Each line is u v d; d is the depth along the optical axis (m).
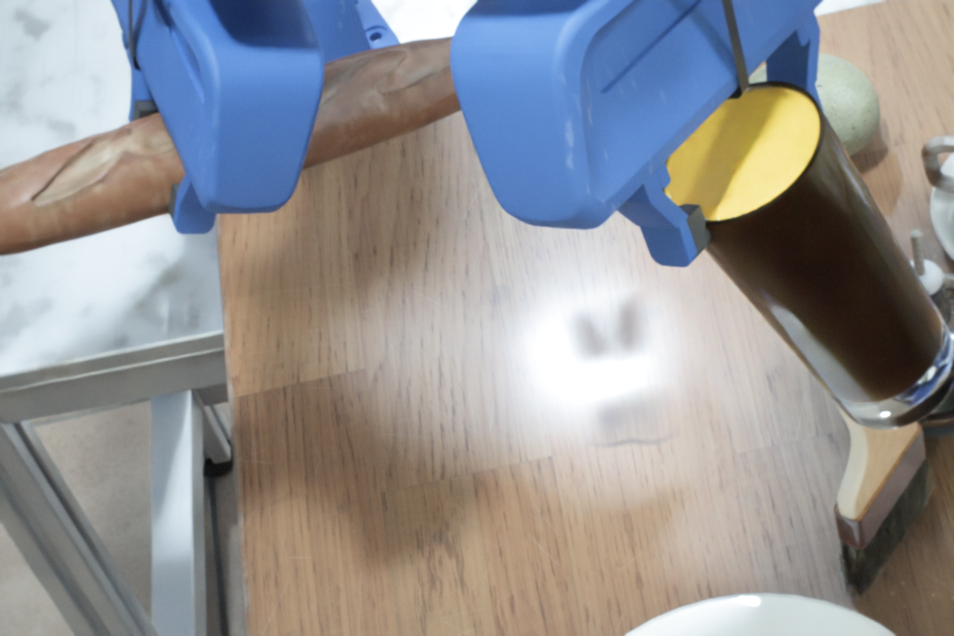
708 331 1.319
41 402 1.593
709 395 1.294
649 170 0.849
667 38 0.851
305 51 1.024
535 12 0.814
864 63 1.411
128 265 1.599
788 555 1.227
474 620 1.240
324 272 1.397
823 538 1.228
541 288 1.359
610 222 1.377
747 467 1.263
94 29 1.740
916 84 1.394
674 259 0.890
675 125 0.857
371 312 1.373
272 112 1.018
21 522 1.693
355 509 1.295
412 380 1.339
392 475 1.304
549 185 0.824
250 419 1.345
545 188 0.826
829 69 1.334
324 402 1.341
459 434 1.311
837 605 1.184
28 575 2.247
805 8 0.911
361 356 1.355
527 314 1.350
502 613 1.240
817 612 1.186
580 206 0.823
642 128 0.844
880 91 1.396
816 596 1.209
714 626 1.195
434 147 1.437
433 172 1.425
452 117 1.448
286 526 1.297
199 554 2.076
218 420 2.243
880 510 1.169
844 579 1.212
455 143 1.436
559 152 0.813
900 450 1.168
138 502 2.273
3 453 1.629
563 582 1.243
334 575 1.273
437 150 1.435
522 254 1.376
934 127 1.372
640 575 1.237
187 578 2.040
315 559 1.281
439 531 1.277
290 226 1.422
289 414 1.341
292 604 1.267
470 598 1.249
